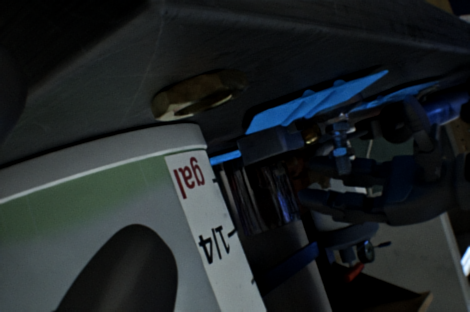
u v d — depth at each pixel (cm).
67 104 14.1
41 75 12.1
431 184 52.2
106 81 13.3
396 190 53.8
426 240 253.1
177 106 16.4
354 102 38.7
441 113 85.5
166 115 17.2
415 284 259.2
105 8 10.6
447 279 249.3
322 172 61.2
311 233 133.6
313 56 19.7
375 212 54.5
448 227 254.0
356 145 267.2
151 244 12.1
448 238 248.9
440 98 87.6
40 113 14.0
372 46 21.9
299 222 142.6
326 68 23.7
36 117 14.2
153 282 11.5
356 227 110.4
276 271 114.5
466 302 245.5
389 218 53.6
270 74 20.5
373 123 79.2
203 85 16.2
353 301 131.4
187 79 16.3
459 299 247.0
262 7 13.2
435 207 51.8
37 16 12.0
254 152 42.9
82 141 20.6
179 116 18.3
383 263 267.7
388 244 116.7
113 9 10.5
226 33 12.8
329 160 61.1
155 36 11.2
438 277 251.9
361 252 110.4
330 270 132.0
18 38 12.5
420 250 255.5
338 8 17.7
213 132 34.0
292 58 18.8
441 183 51.6
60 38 11.6
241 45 14.5
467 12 344.2
